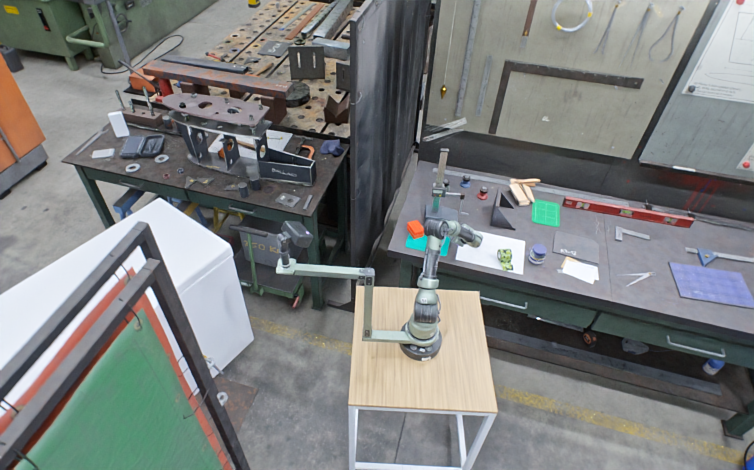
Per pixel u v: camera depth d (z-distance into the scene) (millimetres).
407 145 3791
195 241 2248
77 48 5136
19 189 3760
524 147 2511
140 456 964
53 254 3269
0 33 5156
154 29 5683
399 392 1771
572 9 1974
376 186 2876
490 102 2352
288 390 2580
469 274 2139
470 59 2216
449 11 2123
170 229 2304
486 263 2134
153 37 5695
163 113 3015
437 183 2193
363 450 2358
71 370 715
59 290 2030
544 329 2634
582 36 2031
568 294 2041
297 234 1498
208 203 2589
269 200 2426
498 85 2282
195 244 2234
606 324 2169
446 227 1750
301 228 1544
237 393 2561
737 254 2195
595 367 2470
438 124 2520
